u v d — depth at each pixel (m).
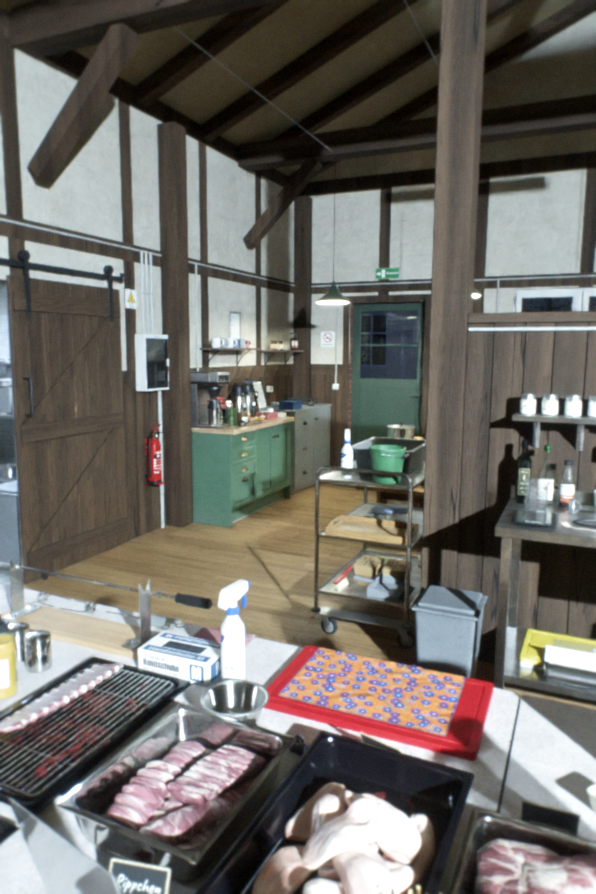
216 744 1.407
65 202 4.550
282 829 1.170
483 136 5.689
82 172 4.681
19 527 4.641
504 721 1.530
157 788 1.239
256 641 1.942
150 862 1.079
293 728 1.497
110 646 1.860
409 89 6.816
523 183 7.043
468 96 3.002
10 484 4.818
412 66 6.149
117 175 5.023
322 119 6.518
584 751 1.418
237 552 5.151
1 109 4.014
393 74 6.177
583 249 6.884
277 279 7.689
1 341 7.686
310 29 5.259
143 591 1.867
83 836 1.162
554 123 5.432
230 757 1.325
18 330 4.196
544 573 3.180
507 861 1.035
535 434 3.031
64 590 4.320
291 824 1.165
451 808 1.229
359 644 3.554
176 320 5.593
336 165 7.871
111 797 1.241
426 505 3.340
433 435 3.277
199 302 6.192
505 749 1.423
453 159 3.065
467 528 3.309
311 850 1.064
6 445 7.877
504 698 1.632
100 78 3.868
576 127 5.446
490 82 7.047
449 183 3.087
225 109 5.892
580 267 6.918
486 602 3.317
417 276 7.644
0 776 1.318
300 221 7.966
